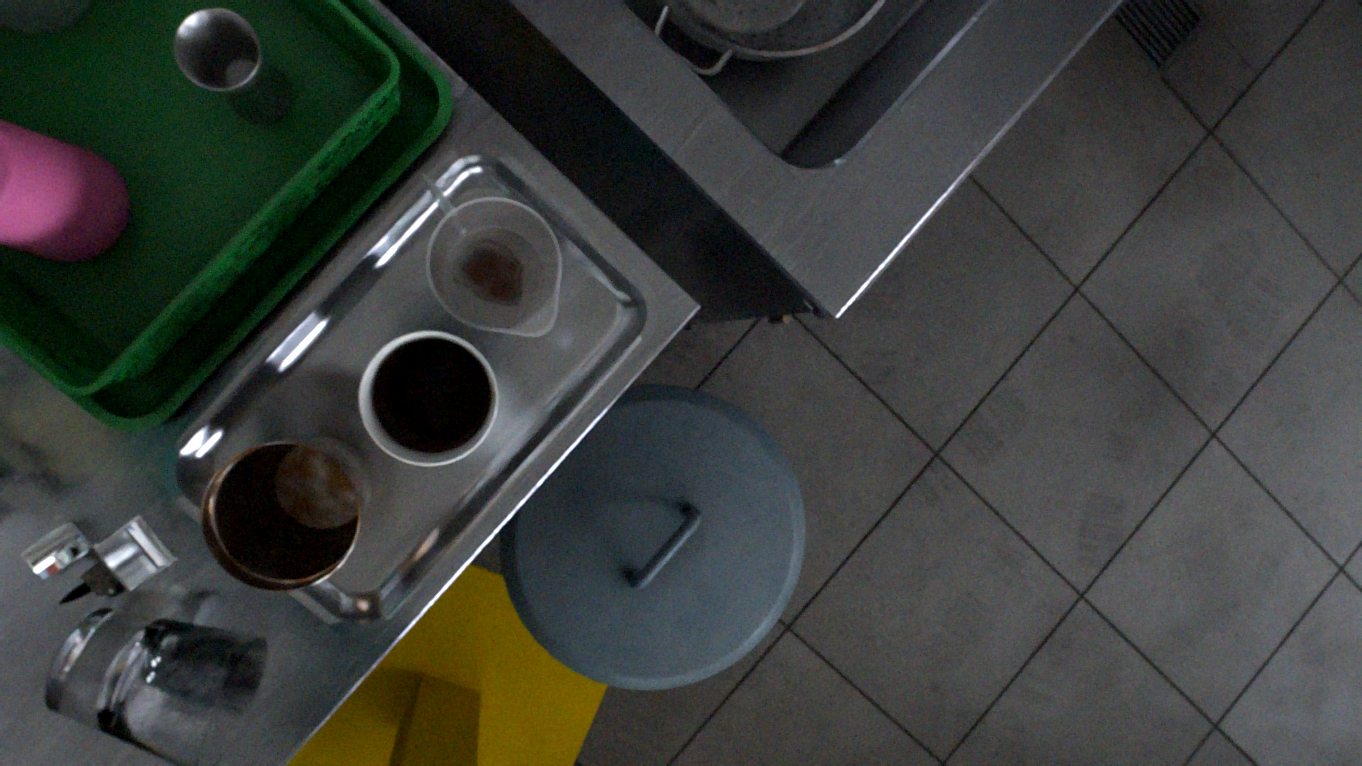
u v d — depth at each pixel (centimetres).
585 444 93.1
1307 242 169.8
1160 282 164.4
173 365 58.2
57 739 58.3
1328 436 172.5
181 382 57.2
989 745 162.7
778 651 154.6
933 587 159.2
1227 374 167.8
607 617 93.9
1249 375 168.7
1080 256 161.2
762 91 95.2
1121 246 162.6
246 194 58.1
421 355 60.5
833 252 69.2
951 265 156.8
